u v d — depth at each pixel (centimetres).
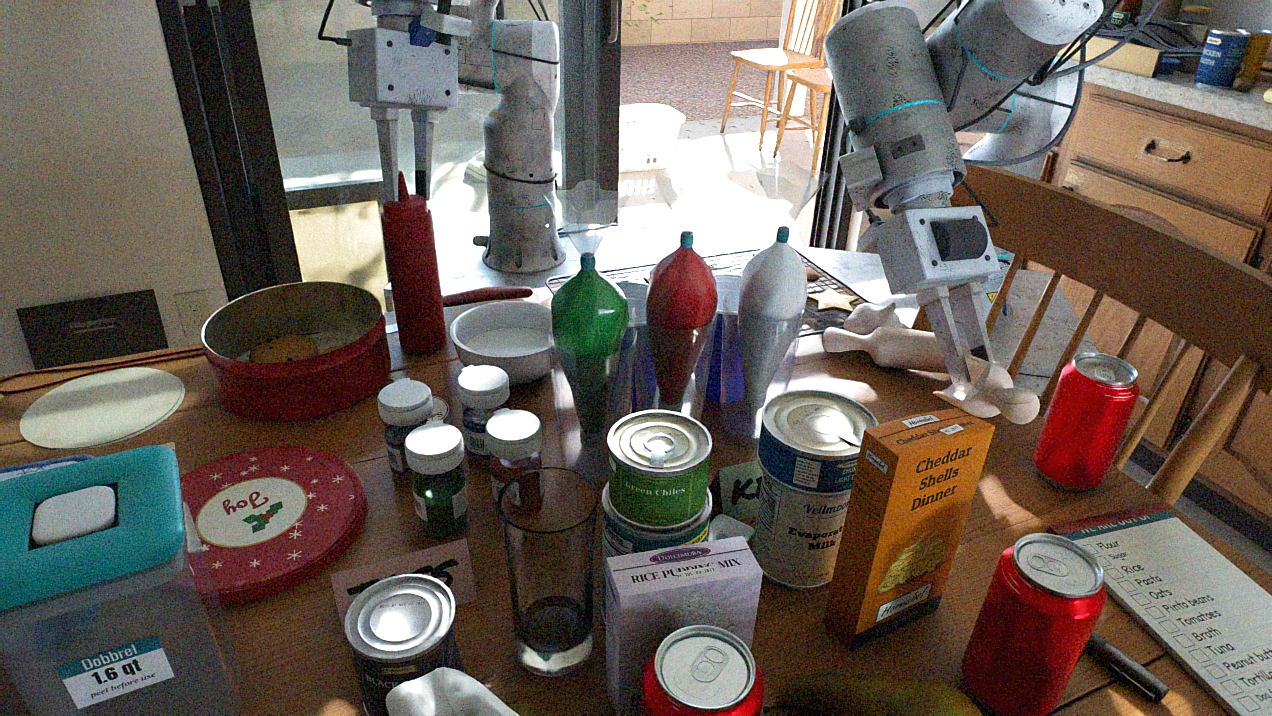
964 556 67.2
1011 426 84.0
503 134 136.2
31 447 76.0
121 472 46.4
